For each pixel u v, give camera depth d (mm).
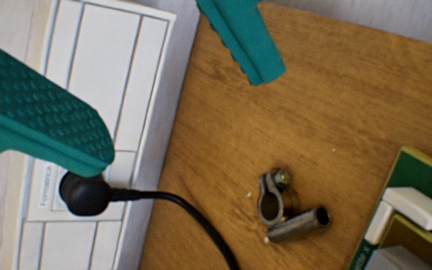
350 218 272
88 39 334
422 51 238
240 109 369
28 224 361
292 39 324
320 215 287
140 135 387
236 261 359
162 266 456
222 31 110
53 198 366
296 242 308
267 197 318
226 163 379
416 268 183
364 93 270
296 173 313
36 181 352
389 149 253
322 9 508
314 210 277
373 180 260
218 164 389
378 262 187
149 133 449
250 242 347
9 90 114
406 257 191
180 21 423
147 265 483
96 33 336
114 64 352
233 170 371
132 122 379
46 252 379
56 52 325
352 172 273
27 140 118
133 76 364
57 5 319
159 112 447
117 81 358
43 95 129
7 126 110
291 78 323
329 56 295
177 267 432
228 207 373
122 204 402
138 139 387
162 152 465
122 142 380
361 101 271
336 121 287
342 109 283
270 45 124
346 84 282
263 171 341
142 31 354
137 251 495
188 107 435
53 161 134
